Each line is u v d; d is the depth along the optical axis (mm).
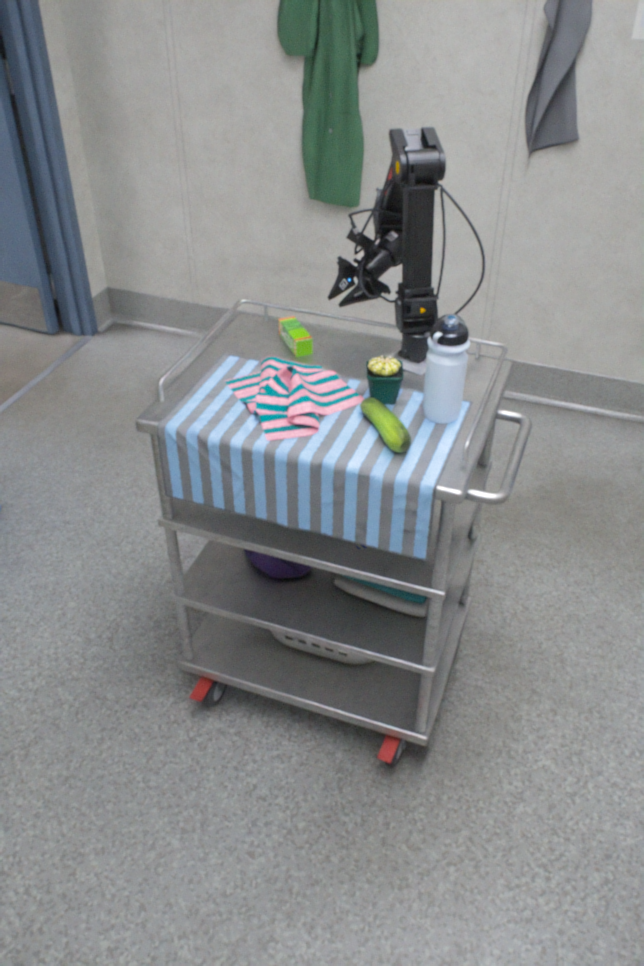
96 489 2791
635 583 2450
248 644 2060
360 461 1477
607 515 2690
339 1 2612
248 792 1923
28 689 2149
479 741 2030
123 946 1660
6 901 1729
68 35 3042
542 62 2548
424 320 1718
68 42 3058
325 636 1787
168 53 2950
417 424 1570
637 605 2382
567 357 3087
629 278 2841
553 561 2523
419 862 1794
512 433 3048
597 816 1878
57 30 3004
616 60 2483
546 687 2156
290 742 2027
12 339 3594
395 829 1853
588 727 2062
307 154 2926
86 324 3581
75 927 1688
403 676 1984
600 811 1887
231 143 3063
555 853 1810
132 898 1734
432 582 1584
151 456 2936
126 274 3577
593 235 2800
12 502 2737
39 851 1812
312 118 2846
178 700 2123
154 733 2047
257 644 2060
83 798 1911
